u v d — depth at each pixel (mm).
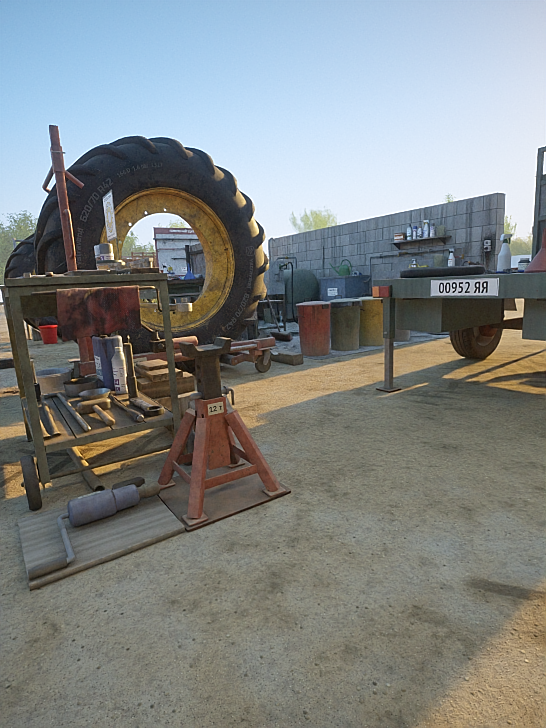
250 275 3692
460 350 3717
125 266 1878
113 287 1487
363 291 7604
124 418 1765
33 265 6974
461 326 2751
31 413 1450
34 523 1392
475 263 5494
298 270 8320
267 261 3813
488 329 3654
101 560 1195
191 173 3269
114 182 2977
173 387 1725
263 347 3660
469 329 3574
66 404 1963
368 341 4808
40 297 1818
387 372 2872
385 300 2780
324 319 4279
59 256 2870
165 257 8659
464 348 3657
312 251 8840
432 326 2684
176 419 1752
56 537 1305
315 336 4295
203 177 3326
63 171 2642
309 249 8909
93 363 2898
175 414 1746
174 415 1744
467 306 2758
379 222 7254
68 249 2727
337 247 8202
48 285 1421
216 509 1449
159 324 3414
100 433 1592
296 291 8299
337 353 4434
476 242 5885
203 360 1461
